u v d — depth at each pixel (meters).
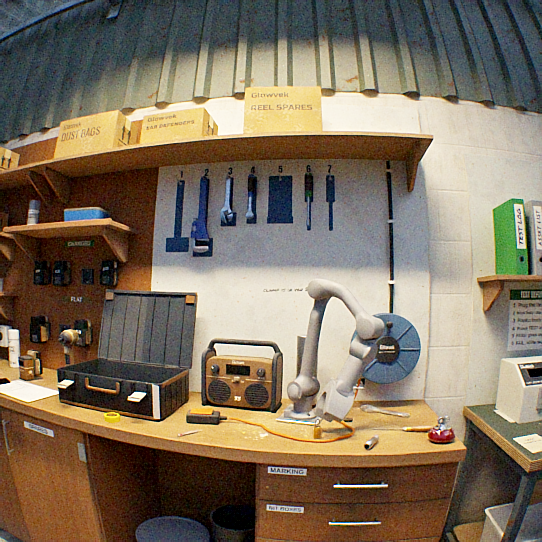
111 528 1.151
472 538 1.210
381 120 1.562
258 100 1.408
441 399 1.464
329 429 1.164
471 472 1.404
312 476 0.977
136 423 1.136
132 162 1.639
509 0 1.444
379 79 1.589
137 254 1.709
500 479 1.369
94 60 1.879
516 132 1.463
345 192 1.571
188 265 1.663
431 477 0.917
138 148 1.471
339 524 0.914
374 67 1.585
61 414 1.106
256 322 1.599
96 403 1.210
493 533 1.022
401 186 1.532
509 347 1.402
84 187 1.790
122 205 1.741
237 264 1.627
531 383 1.101
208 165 1.679
